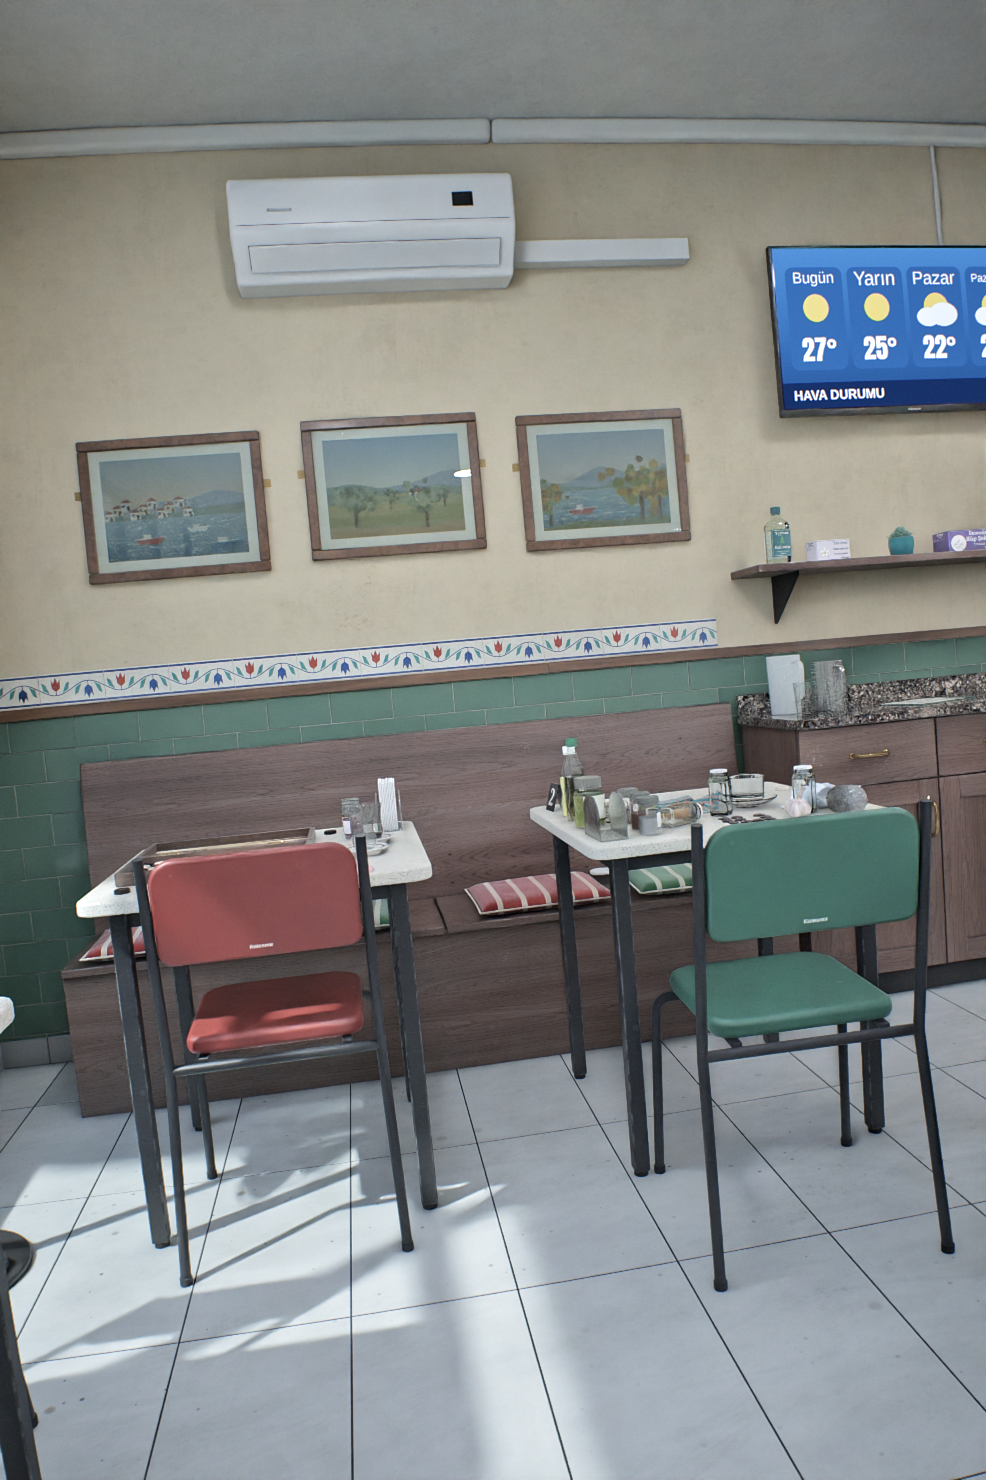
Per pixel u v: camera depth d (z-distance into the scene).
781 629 3.421
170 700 3.135
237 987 2.253
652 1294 1.740
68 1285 1.904
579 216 3.244
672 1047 2.870
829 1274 1.745
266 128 3.038
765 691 3.425
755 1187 2.066
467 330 3.213
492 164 3.194
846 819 1.692
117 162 3.028
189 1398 1.562
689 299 3.312
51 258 3.017
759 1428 1.400
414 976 2.060
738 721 3.396
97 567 3.068
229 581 3.150
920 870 1.735
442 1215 2.069
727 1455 1.355
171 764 3.098
